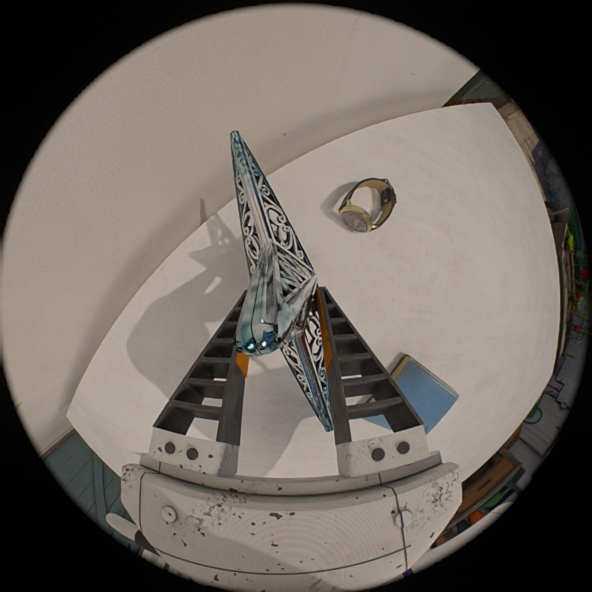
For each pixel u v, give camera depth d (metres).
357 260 0.226
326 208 0.216
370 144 0.200
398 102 0.197
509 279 0.233
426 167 0.204
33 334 0.090
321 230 0.220
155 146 0.099
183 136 0.110
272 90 0.110
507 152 0.182
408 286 0.232
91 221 0.103
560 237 0.462
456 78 0.112
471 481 0.719
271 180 0.209
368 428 0.268
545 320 0.256
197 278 0.226
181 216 0.223
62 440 0.398
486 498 0.347
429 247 0.224
